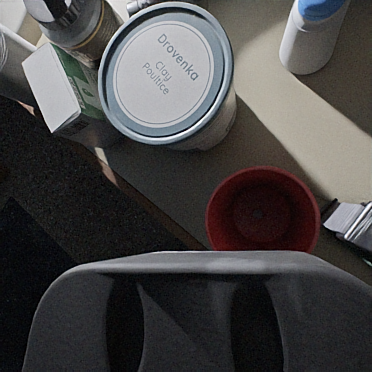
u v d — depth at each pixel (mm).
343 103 328
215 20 243
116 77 273
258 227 344
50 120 319
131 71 268
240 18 370
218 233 294
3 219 1593
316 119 337
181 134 249
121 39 273
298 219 302
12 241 1568
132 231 1345
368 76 322
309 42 280
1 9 510
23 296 1528
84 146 439
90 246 1413
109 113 272
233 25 372
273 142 351
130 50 270
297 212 306
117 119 271
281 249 300
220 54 242
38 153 1541
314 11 245
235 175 269
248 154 359
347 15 332
